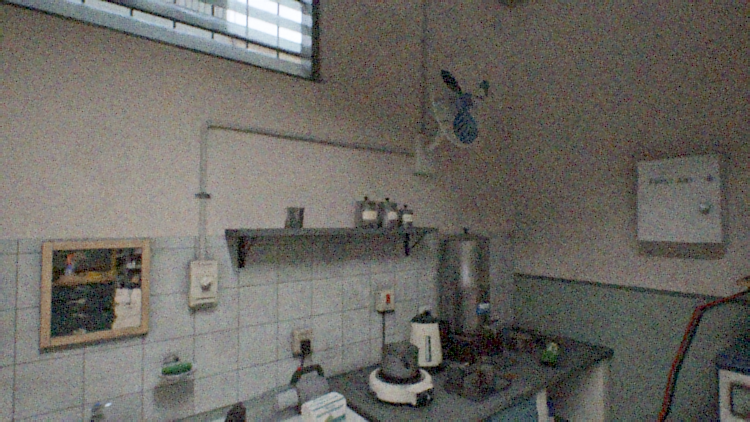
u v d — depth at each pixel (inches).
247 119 56.47
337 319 64.79
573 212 85.76
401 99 75.04
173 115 50.51
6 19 40.93
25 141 41.64
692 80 69.26
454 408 52.87
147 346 47.92
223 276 53.66
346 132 67.04
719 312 65.78
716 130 66.50
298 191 61.22
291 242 60.00
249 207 56.37
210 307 52.53
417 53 77.96
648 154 74.49
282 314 58.84
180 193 50.82
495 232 92.17
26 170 41.63
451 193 83.31
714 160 62.73
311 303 61.89
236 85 55.60
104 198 45.79
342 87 66.73
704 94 67.88
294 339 58.91
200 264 50.48
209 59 53.41
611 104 79.91
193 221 51.71
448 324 69.21
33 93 42.12
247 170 56.31
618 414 77.90
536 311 92.38
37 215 42.10
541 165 91.98
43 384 41.90
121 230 46.76
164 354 49.04
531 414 60.65
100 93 45.78
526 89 95.47
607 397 77.82
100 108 45.74
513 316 95.96
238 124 54.88
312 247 62.22
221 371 53.23
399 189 74.23
